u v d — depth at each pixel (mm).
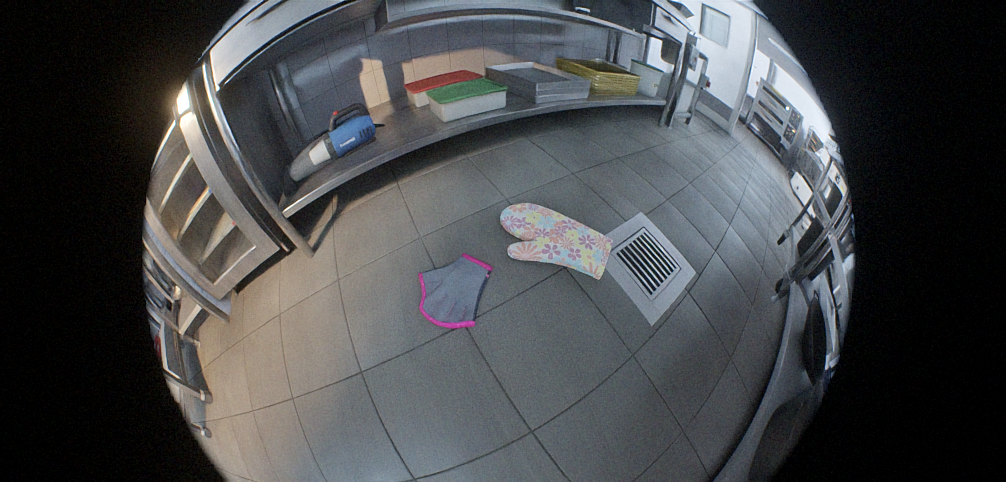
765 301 489
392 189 832
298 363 454
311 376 440
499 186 814
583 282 602
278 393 382
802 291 310
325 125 836
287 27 138
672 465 279
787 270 415
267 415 322
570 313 556
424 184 836
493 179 837
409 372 478
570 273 620
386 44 698
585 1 665
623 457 333
